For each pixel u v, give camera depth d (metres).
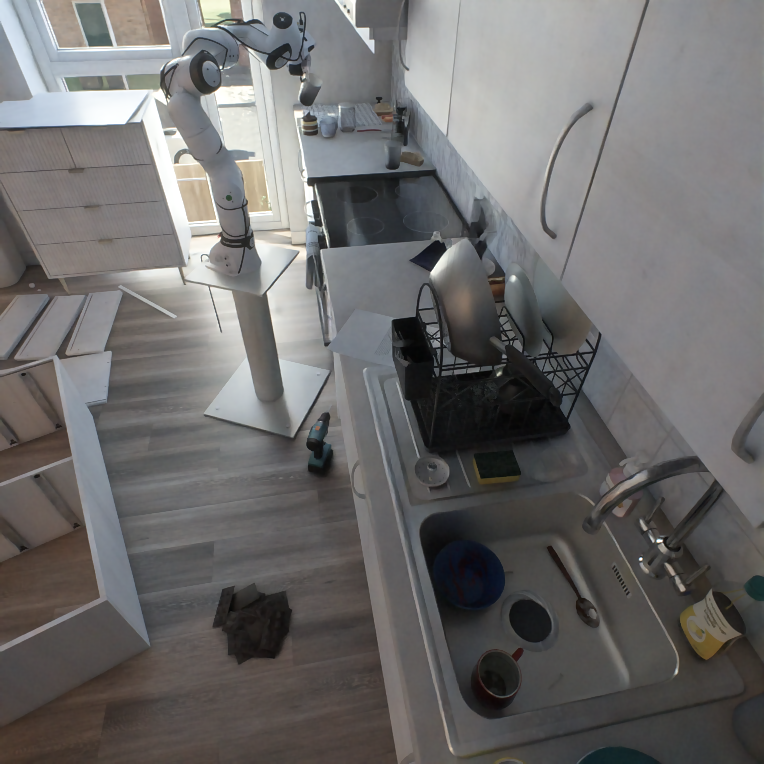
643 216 0.534
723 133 0.426
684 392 0.506
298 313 3.007
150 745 1.481
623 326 0.590
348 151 2.456
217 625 1.710
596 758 0.717
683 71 0.460
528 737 0.750
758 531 0.805
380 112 2.823
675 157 0.481
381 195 2.136
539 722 0.765
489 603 0.997
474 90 0.950
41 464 2.200
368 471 1.097
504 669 0.948
